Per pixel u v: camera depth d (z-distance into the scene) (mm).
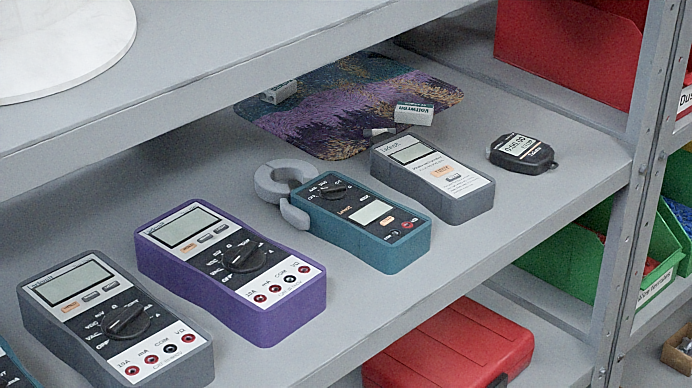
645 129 1185
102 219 1092
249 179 1160
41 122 614
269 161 1193
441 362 1300
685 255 1484
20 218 1092
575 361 1384
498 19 1393
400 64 1403
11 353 854
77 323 889
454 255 1044
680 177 1639
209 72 675
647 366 1874
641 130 1178
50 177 617
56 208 1108
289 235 1071
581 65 1320
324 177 1103
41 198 1124
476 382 1272
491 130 1258
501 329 1354
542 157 1171
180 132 1247
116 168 1177
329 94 1329
